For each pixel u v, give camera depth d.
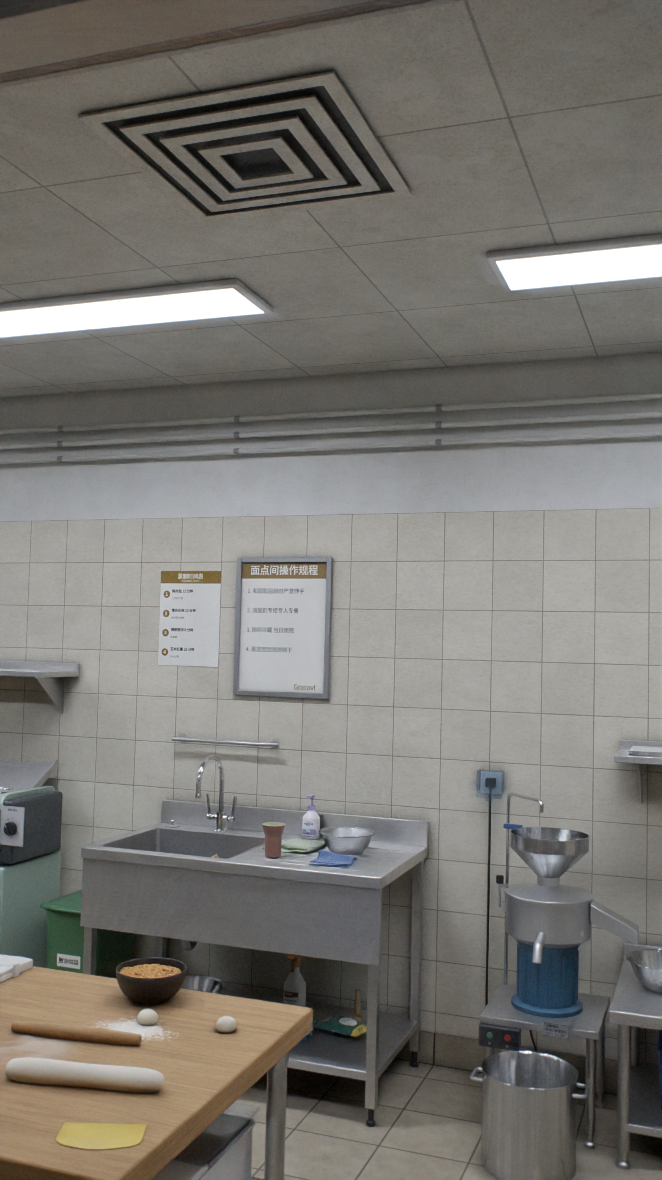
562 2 1.896
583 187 2.643
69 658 4.874
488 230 2.926
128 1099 1.879
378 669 4.363
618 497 4.076
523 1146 3.236
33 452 5.012
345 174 2.598
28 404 5.039
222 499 4.656
